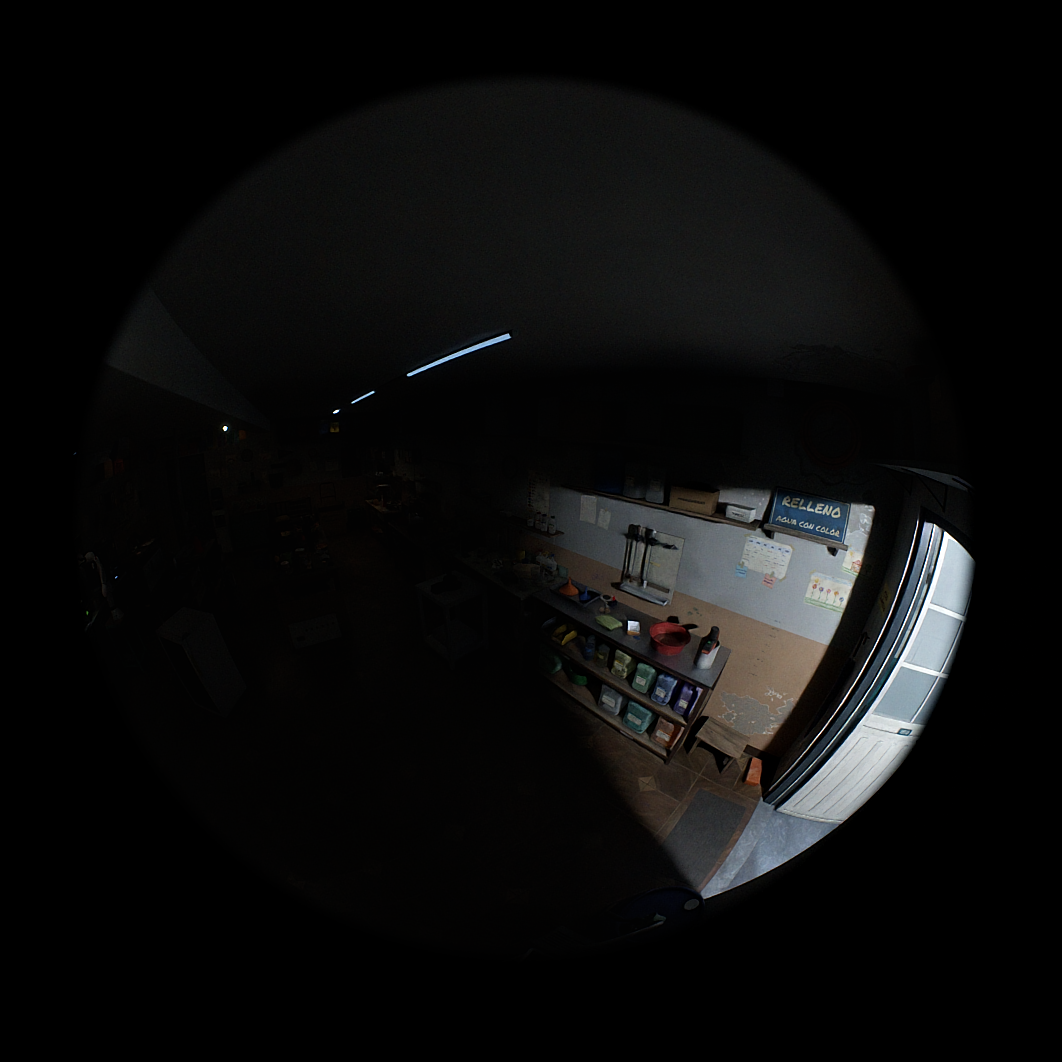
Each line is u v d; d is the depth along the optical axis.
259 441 4.960
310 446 5.750
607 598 2.209
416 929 0.434
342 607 3.054
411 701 2.268
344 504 6.079
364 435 6.256
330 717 1.930
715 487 1.706
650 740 1.818
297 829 0.899
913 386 0.327
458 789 1.530
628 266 0.572
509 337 1.165
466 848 1.107
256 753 1.340
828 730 0.887
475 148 0.219
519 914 0.658
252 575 3.992
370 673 2.520
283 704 1.908
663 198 0.300
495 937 0.464
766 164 0.112
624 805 1.391
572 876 0.922
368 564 4.833
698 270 0.517
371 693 2.283
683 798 1.356
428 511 4.857
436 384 2.625
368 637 3.038
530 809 1.411
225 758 1.139
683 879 0.737
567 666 2.680
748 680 1.614
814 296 0.416
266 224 0.256
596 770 1.693
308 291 0.595
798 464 1.295
